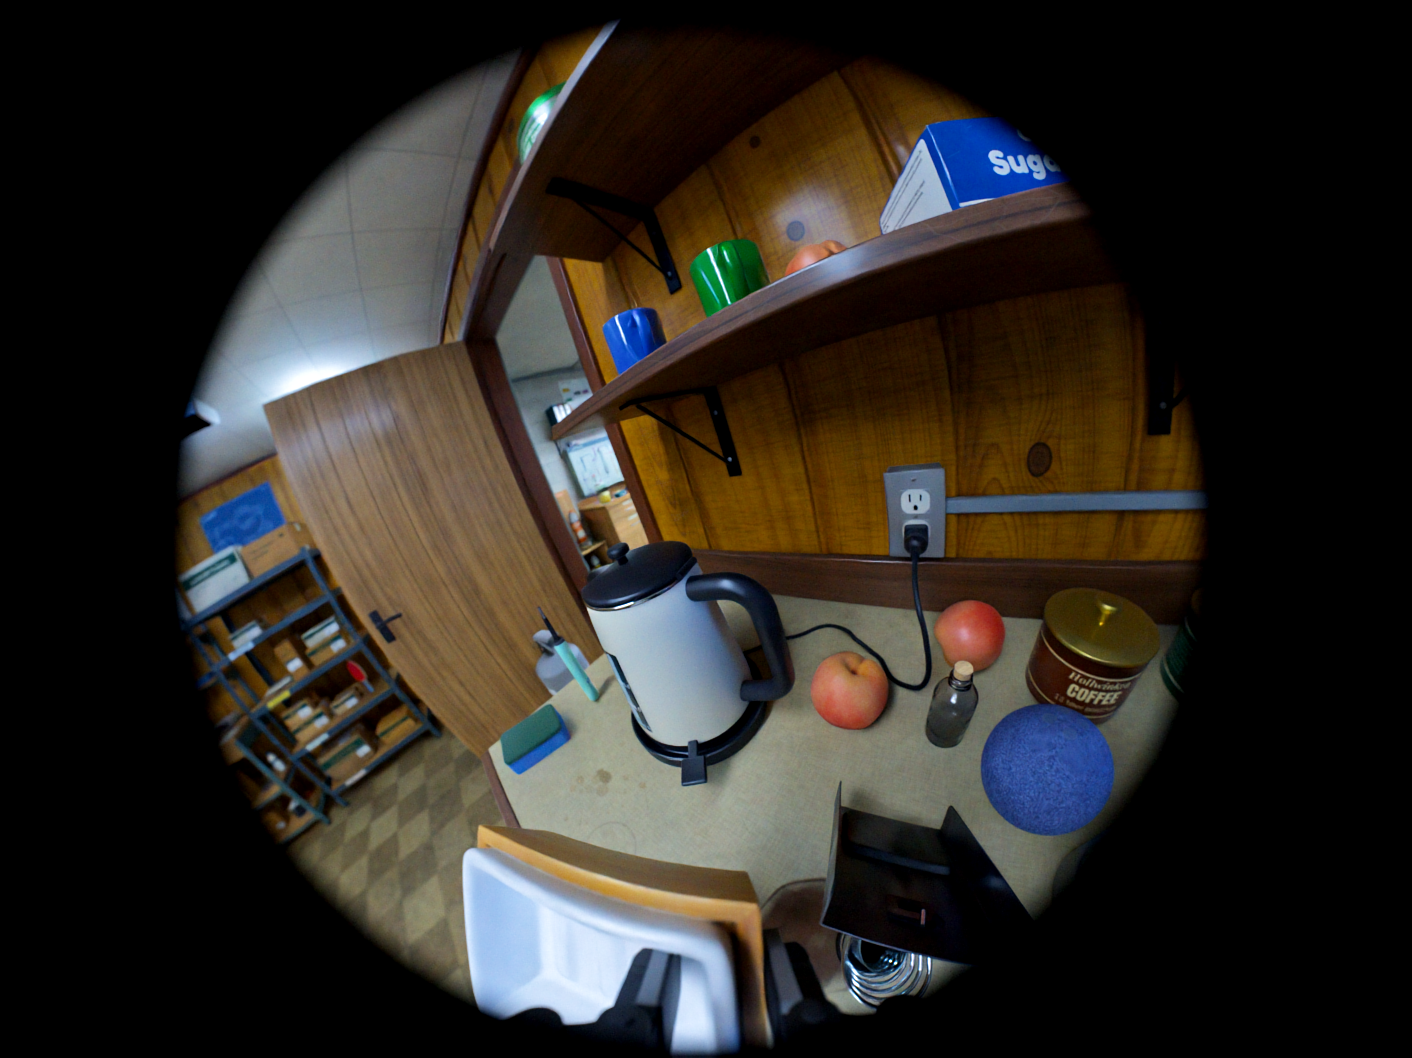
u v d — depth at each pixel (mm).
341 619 1134
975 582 291
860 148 162
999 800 114
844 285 125
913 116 114
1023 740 119
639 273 404
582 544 2709
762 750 271
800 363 340
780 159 209
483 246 603
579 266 466
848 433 344
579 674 394
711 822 214
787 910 129
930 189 82
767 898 142
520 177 197
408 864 672
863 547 400
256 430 744
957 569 302
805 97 148
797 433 392
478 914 56
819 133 170
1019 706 184
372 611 822
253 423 694
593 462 2831
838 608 435
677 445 545
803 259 204
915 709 242
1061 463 193
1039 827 84
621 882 61
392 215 439
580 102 130
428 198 460
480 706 1104
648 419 555
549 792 275
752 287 228
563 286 499
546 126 147
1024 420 205
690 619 252
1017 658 225
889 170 164
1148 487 130
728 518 546
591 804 255
